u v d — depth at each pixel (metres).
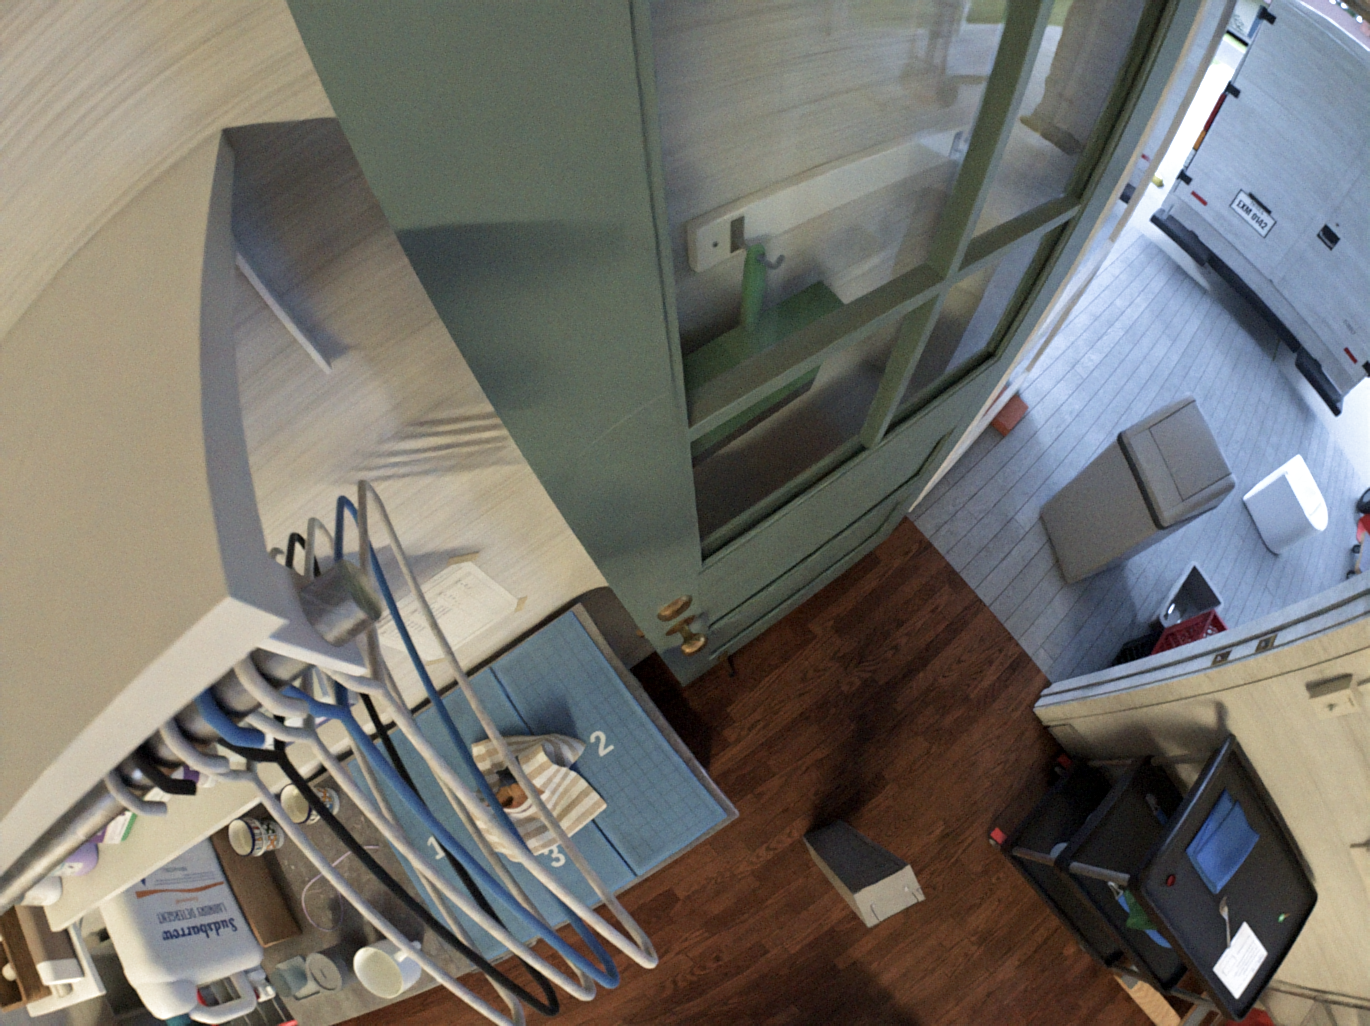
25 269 0.135
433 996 1.244
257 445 0.365
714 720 1.754
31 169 0.107
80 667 0.067
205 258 0.128
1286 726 0.694
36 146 0.102
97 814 0.106
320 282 0.316
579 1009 1.266
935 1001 1.223
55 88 0.092
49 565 0.078
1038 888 1.244
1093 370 2.368
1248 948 0.559
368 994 0.646
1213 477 1.210
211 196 0.150
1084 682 1.465
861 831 1.557
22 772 0.051
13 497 0.088
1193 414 1.279
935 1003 1.219
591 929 1.418
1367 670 0.473
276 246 0.272
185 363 0.104
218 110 0.182
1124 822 1.064
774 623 1.898
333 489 0.462
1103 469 1.601
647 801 0.866
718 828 0.849
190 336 0.109
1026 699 1.716
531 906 0.271
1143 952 0.851
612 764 0.896
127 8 0.097
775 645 1.863
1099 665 1.743
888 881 0.907
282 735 0.188
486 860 0.807
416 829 0.826
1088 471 1.686
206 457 0.090
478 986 1.284
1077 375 2.353
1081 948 1.230
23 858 0.077
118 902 0.362
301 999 0.605
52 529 0.083
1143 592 1.856
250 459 0.367
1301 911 0.551
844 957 1.346
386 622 0.686
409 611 0.707
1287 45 1.220
